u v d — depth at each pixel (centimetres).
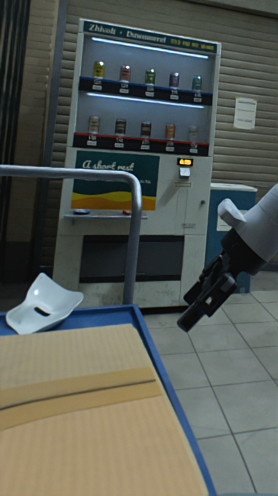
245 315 253.2
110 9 327.8
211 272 57.5
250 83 363.1
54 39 308.3
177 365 187.5
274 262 363.7
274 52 371.7
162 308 254.6
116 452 27.8
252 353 204.5
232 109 356.8
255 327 236.4
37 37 292.3
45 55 293.5
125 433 29.6
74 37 318.5
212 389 170.3
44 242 306.2
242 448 136.4
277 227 56.0
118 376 37.0
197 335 220.4
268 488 122.4
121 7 330.6
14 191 283.9
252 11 363.2
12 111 268.6
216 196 289.4
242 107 359.3
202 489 25.6
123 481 25.8
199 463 45.1
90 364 38.7
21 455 27.6
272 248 56.3
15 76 270.0
